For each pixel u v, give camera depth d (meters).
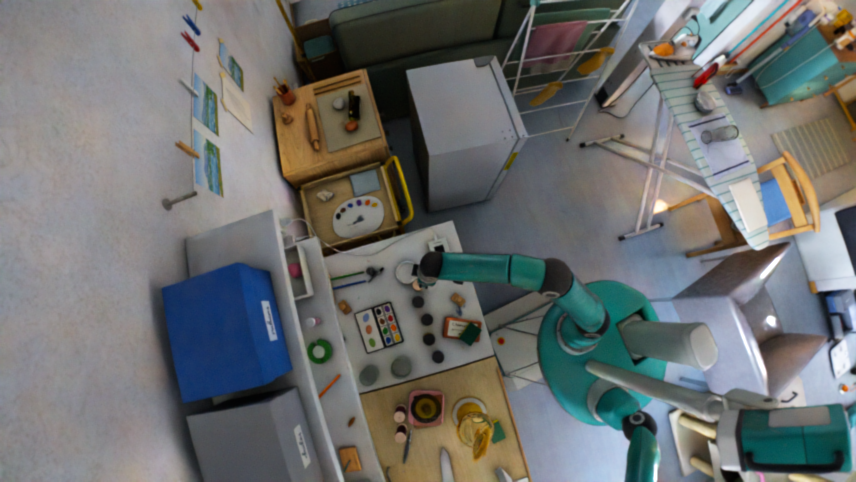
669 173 1.577
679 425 1.776
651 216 1.990
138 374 0.403
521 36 1.398
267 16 1.679
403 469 1.135
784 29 1.745
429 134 1.307
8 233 0.248
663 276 2.022
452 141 1.299
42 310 0.276
